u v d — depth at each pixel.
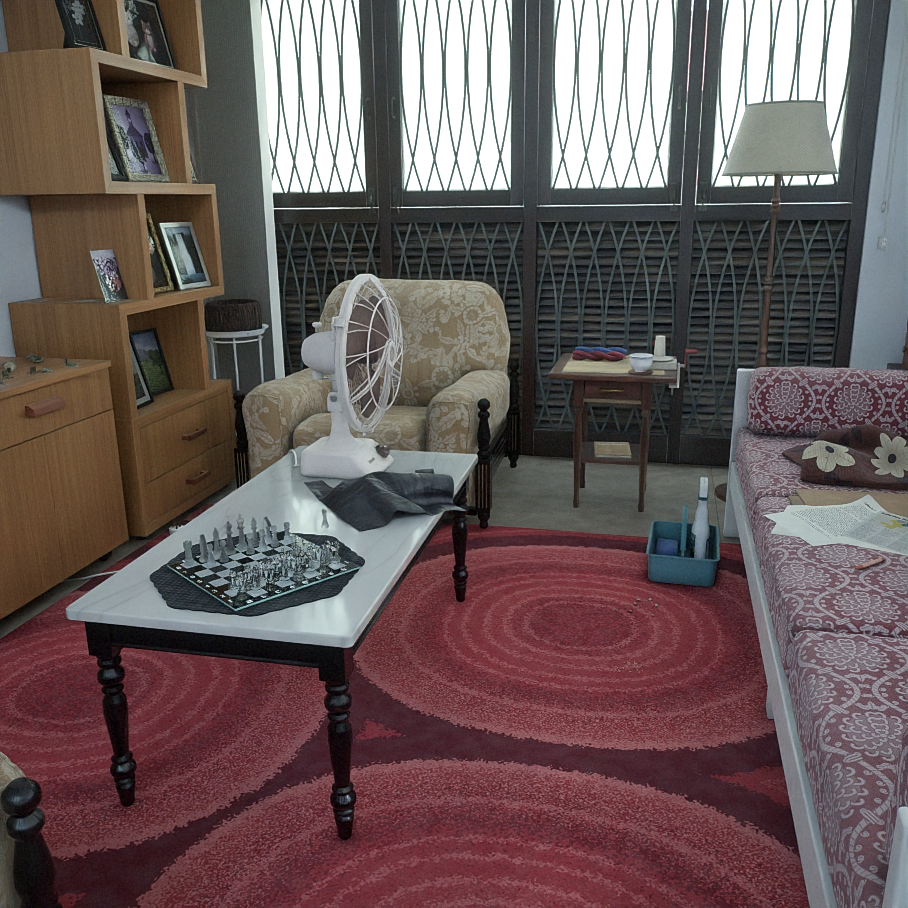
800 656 1.499
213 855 1.624
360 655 2.333
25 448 2.500
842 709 1.313
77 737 1.989
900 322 3.601
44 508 2.591
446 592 2.702
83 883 1.561
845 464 2.345
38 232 3.087
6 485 2.435
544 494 3.606
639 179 3.717
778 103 3.042
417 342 3.721
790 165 3.027
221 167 3.985
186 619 1.565
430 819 1.711
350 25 3.842
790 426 2.799
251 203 3.984
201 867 1.595
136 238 3.004
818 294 3.678
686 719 2.029
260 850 1.635
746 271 3.741
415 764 1.879
